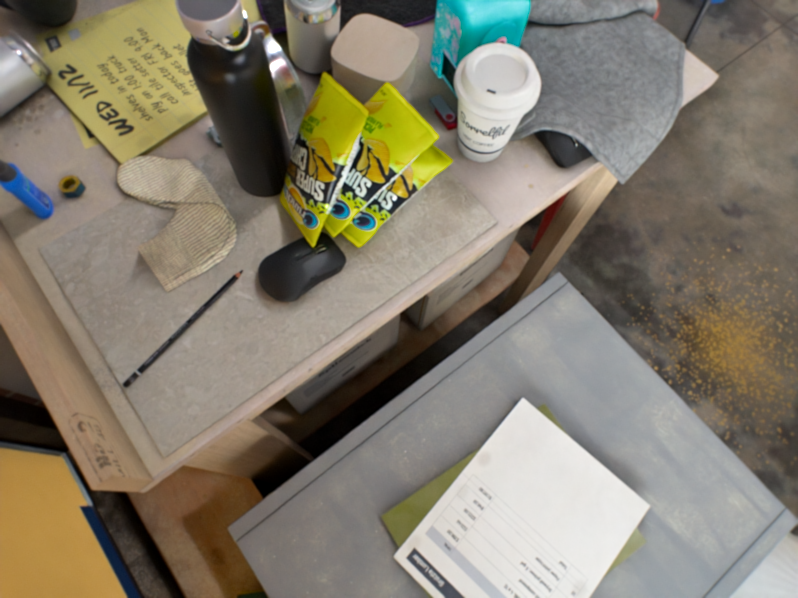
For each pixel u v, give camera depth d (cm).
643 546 70.4
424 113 70.7
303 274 57.9
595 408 77.0
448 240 63.4
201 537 91.0
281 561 68.4
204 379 56.3
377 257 62.3
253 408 55.7
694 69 74.9
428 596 66.4
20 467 78.0
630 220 171.2
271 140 56.3
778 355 155.9
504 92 56.2
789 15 207.2
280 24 73.8
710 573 69.5
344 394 123.6
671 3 207.8
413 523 69.4
